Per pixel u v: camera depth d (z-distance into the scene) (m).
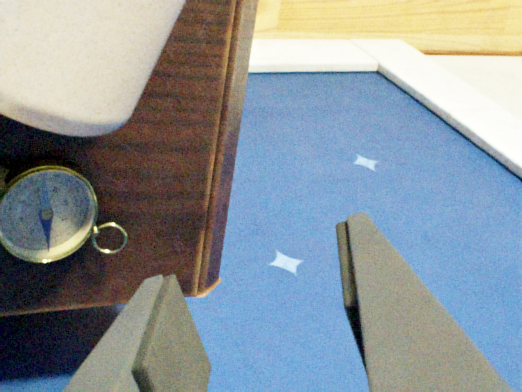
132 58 0.333
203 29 0.423
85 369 0.125
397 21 1.074
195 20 0.420
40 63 0.318
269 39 1.018
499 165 0.838
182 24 0.418
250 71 0.950
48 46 0.316
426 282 0.644
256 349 0.553
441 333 0.100
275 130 0.836
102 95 0.333
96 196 0.441
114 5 0.317
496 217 0.746
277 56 0.972
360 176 0.777
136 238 0.460
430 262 0.669
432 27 1.097
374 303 0.114
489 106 0.929
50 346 0.527
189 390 0.139
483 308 0.624
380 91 0.960
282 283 0.619
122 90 0.339
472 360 0.092
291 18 1.021
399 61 1.011
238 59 0.441
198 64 0.430
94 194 0.427
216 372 0.529
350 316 0.120
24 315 0.549
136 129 0.433
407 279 0.118
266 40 1.013
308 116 0.874
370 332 0.107
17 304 0.450
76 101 0.328
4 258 0.436
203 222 0.470
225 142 0.458
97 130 0.342
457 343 0.097
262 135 0.823
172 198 0.457
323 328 0.581
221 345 0.551
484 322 0.609
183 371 0.139
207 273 0.489
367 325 0.109
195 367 0.147
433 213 0.737
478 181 0.801
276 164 0.775
